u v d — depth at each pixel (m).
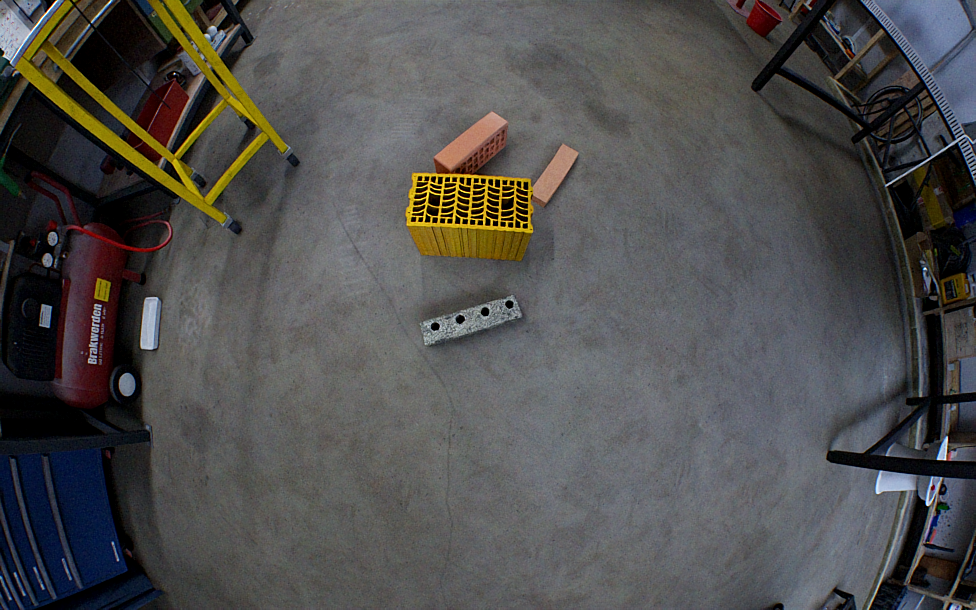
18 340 0.267
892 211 0.981
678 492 0.768
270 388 0.823
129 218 0.949
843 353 0.851
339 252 0.910
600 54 1.113
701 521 0.741
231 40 1.011
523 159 0.980
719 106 1.082
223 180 0.745
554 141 0.998
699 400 0.828
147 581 0.556
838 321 0.881
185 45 0.538
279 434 0.795
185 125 0.905
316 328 0.863
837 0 0.944
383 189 0.954
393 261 0.905
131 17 0.418
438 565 0.725
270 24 1.205
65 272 0.501
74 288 0.523
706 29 1.243
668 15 1.243
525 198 0.737
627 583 0.703
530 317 0.877
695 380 0.841
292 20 1.199
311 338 0.857
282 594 0.667
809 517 0.703
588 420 0.820
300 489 0.762
